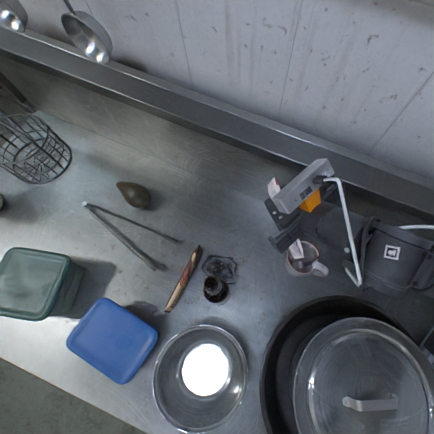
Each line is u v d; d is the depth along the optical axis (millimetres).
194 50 453
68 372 594
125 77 515
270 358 587
